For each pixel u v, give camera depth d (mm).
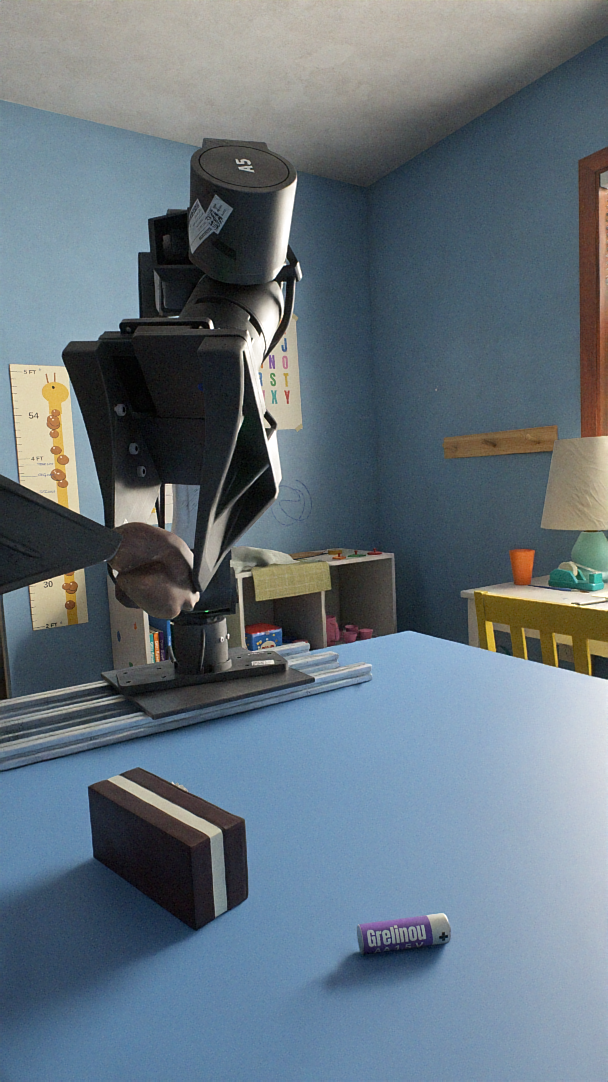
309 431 3039
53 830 511
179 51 2089
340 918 393
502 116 2466
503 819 495
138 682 762
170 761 628
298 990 339
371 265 3154
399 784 559
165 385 351
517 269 2473
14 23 1929
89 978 354
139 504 378
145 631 2256
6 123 2307
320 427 3070
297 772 591
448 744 636
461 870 434
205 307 386
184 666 787
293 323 2963
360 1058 297
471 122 2587
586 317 2247
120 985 348
